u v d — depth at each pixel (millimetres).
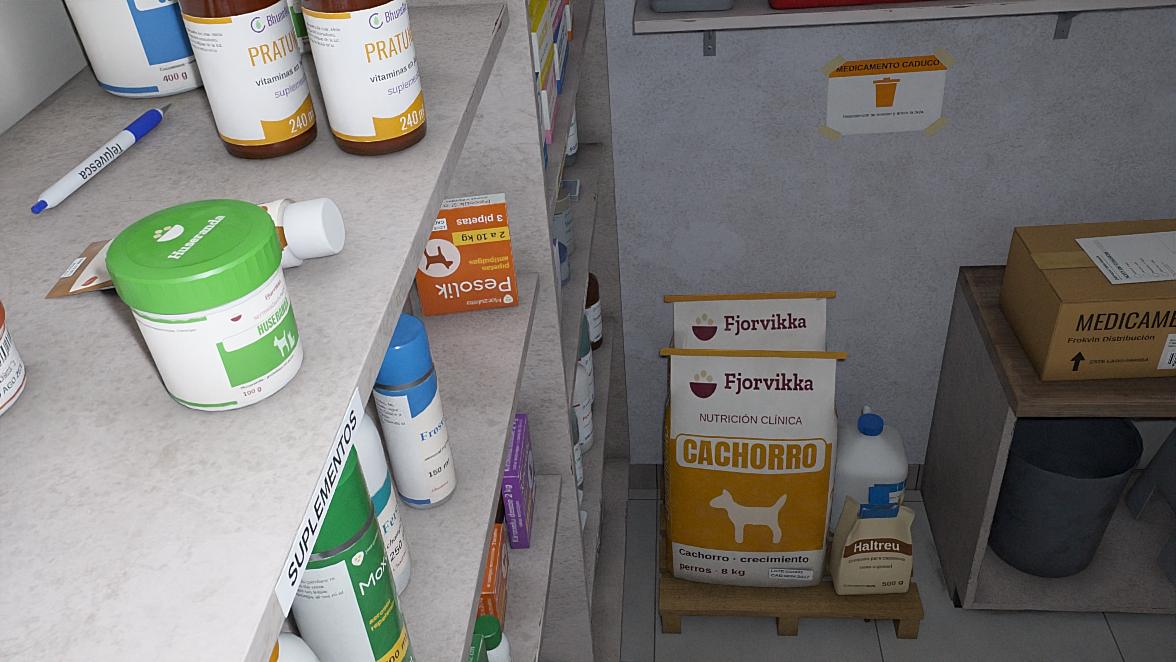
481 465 790
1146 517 2155
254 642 340
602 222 1978
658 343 2170
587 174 1776
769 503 1919
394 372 678
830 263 2020
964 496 1987
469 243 918
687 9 1526
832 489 1928
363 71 593
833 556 2051
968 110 1812
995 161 1866
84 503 397
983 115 1815
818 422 1810
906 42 1747
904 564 1987
